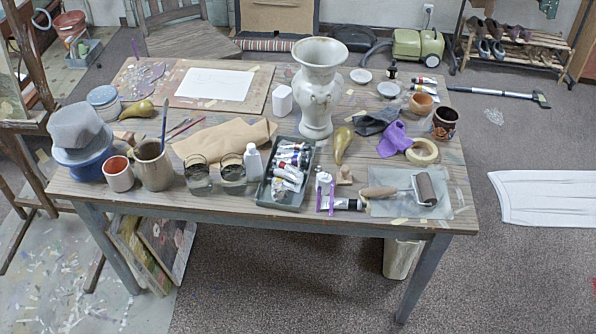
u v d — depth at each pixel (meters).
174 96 1.535
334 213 1.197
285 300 1.814
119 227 1.507
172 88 1.568
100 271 1.879
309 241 2.022
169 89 1.564
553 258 1.943
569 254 1.956
